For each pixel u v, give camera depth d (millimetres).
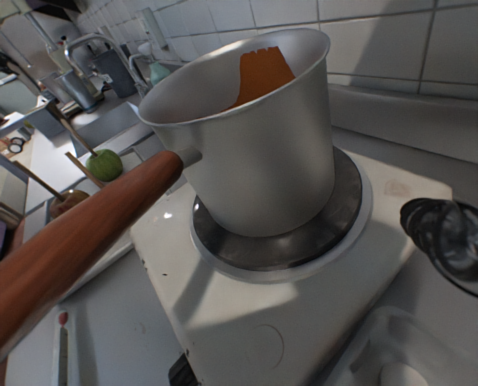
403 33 292
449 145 305
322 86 153
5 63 1581
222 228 245
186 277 235
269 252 209
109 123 1027
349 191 226
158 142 634
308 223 216
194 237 263
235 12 489
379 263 189
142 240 292
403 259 197
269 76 241
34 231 521
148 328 283
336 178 243
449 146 306
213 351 182
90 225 92
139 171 116
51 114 983
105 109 1056
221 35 574
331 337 169
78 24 1940
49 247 82
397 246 194
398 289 230
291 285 198
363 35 329
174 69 854
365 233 208
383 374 169
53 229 87
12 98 4636
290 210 192
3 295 72
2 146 4257
